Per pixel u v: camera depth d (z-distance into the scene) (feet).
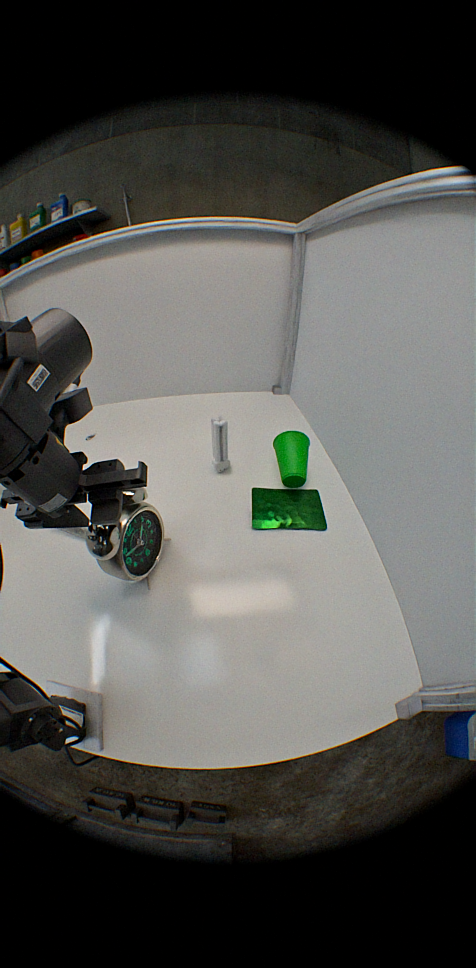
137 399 2.529
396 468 1.010
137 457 1.771
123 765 1.208
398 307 0.747
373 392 1.122
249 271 1.648
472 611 0.470
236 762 0.459
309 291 1.593
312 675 0.741
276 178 1.653
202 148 1.110
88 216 1.611
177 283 1.677
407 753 1.007
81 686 0.641
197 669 0.780
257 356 2.315
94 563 1.122
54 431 0.547
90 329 1.840
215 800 0.934
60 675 0.653
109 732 0.505
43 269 1.212
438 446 0.719
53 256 1.109
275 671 0.771
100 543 0.746
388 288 0.757
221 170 1.530
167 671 0.764
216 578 1.103
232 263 1.581
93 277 1.457
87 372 2.175
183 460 1.741
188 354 2.230
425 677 0.584
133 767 1.216
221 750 0.504
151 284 1.643
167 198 1.877
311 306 1.634
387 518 1.093
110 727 0.525
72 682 0.644
